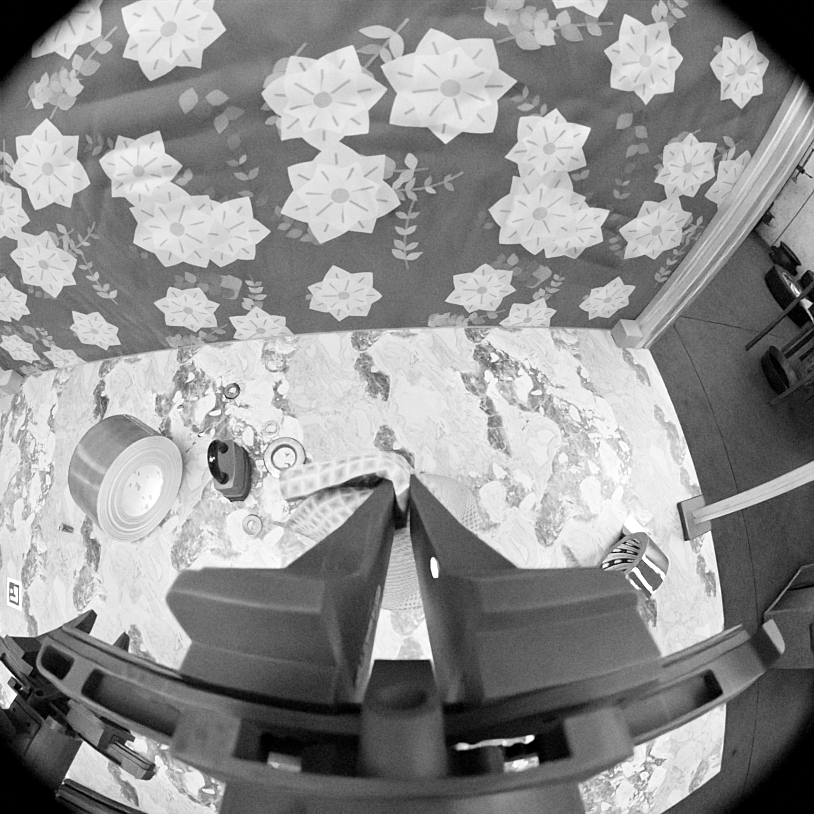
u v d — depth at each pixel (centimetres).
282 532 37.0
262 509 37.9
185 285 36.4
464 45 17.0
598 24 13.3
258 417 43.0
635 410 47.3
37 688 9.1
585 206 31.9
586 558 37.4
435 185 29.9
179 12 10.3
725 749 60.5
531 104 21.7
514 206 32.4
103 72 11.8
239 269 36.2
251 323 45.0
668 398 49.0
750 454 130.0
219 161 23.8
